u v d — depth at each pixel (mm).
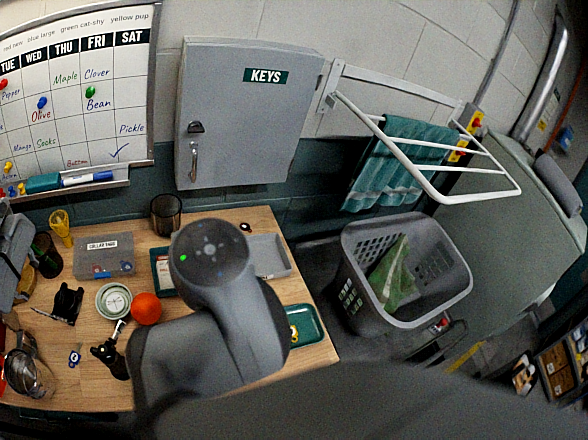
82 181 544
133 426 113
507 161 840
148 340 244
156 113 562
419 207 1337
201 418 101
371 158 697
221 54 443
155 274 662
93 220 710
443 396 57
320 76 539
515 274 843
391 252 999
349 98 705
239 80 498
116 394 448
